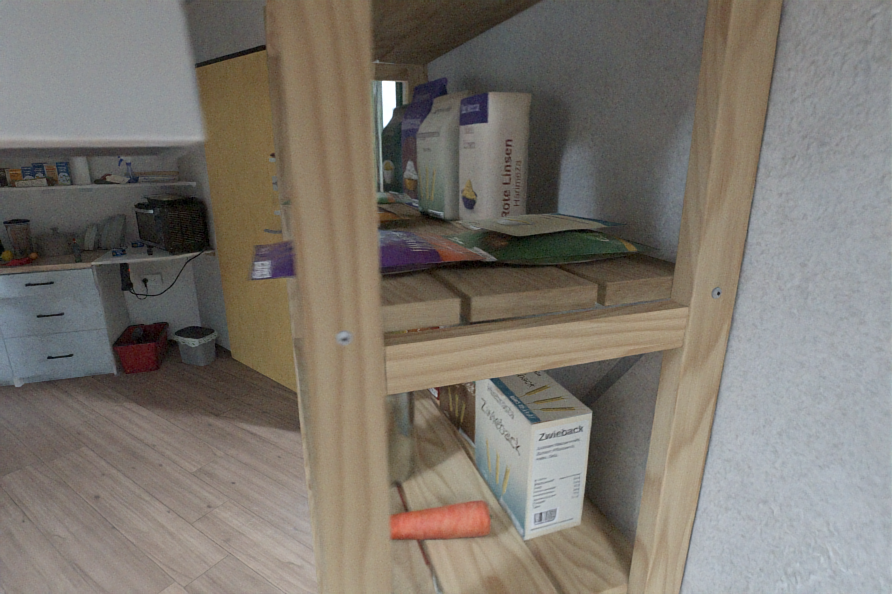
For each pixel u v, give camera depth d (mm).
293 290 1024
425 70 991
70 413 2827
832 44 284
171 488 2202
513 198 535
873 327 278
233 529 1964
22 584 1680
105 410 2866
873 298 277
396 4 575
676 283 361
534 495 489
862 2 266
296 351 981
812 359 315
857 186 279
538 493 490
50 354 3143
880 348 276
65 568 1755
